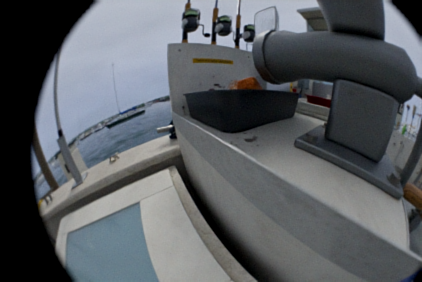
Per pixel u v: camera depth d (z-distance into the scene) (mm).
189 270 126
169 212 227
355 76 88
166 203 248
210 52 320
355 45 59
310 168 120
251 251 204
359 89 93
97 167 278
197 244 173
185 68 298
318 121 313
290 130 226
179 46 245
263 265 189
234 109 179
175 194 277
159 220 203
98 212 152
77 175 160
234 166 116
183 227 201
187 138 242
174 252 150
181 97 336
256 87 201
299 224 72
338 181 98
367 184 87
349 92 106
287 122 277
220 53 344
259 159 137
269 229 113
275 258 130
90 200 195
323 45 92
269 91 196
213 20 269
